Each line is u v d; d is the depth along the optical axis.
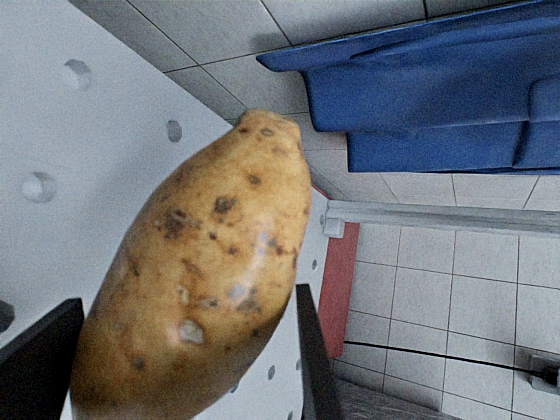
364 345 0.933
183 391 0.079
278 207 0.087
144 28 0.420
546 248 0.849
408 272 0.989
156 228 0.083
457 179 0.725
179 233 0.081
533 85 0.310
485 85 0.330
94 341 0.081
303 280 0.340
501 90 0.326
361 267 1.058
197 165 0.090
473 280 0.906
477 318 0.878
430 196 0.875
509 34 0.255
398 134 0.488
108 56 0.153
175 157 0.190
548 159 0.422
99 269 0.154
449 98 0.350
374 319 0.997
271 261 0.085
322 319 0.807
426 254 0.979
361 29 0.357
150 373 0.076
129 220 0.167
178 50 0.452
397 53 0.298
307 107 0.540
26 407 0.078
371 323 0.998
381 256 1.038
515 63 0.307
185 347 0.078
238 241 0.082
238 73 0.481
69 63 0.146
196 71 0.495
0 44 0.118
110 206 0.158
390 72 0.366
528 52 0.294
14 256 0.125
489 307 0.872
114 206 0.159
